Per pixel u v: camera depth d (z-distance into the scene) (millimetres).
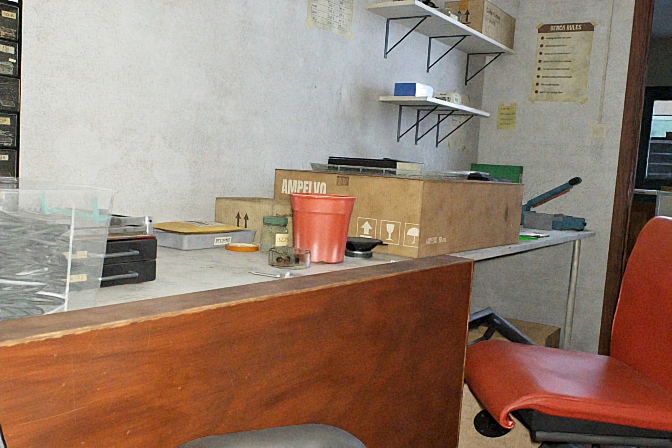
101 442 718
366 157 2902
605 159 3493
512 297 3814
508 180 2931
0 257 805
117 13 1791
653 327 1806
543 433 1563
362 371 1129
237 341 872
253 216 1939
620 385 1686
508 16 3460
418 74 3206
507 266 3824
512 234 2479
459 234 2110
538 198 3486
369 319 1128
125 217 1149
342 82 2690
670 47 7388
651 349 1792
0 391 621
